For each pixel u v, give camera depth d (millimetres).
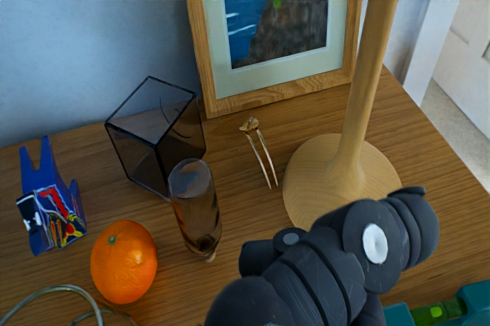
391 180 323
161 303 285
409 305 267
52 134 461
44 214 260
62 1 359
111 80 433
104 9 376
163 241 323
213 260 306
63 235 286
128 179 378
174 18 402
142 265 263
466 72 1459
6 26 361
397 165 357
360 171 309
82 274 308
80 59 405
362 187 313
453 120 1496
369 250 87
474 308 222
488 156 1351
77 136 432
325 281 80
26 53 384
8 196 377
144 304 286
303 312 76
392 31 499
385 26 211
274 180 354
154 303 285
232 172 371
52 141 430
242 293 77
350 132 274
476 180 336
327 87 443
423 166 353
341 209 95
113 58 414
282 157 379
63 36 383
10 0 346
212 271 299
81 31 384
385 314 224
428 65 544
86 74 419
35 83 409
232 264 302
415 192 105
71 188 357
